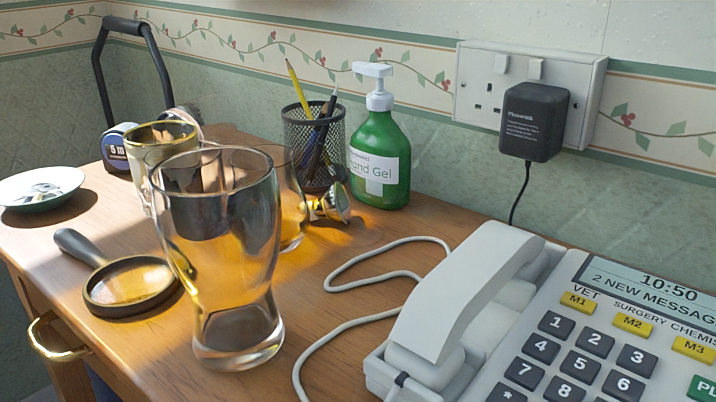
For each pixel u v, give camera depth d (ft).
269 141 2.777
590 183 1.787
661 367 1.129
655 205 1.673
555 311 1.289
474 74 1.818
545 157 1.612
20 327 3.798
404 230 1.945
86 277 1.723
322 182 2.210
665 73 1.521
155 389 1.298
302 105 2.276
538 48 1.711
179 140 1.938
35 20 3.313
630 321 1.217
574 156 1.791
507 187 2.008
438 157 2.175
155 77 3.490
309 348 1.390
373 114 1.973
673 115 1.546
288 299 1.600
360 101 2.348
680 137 1.554
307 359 1.377
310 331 1.472
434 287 1.209
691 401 1.060
